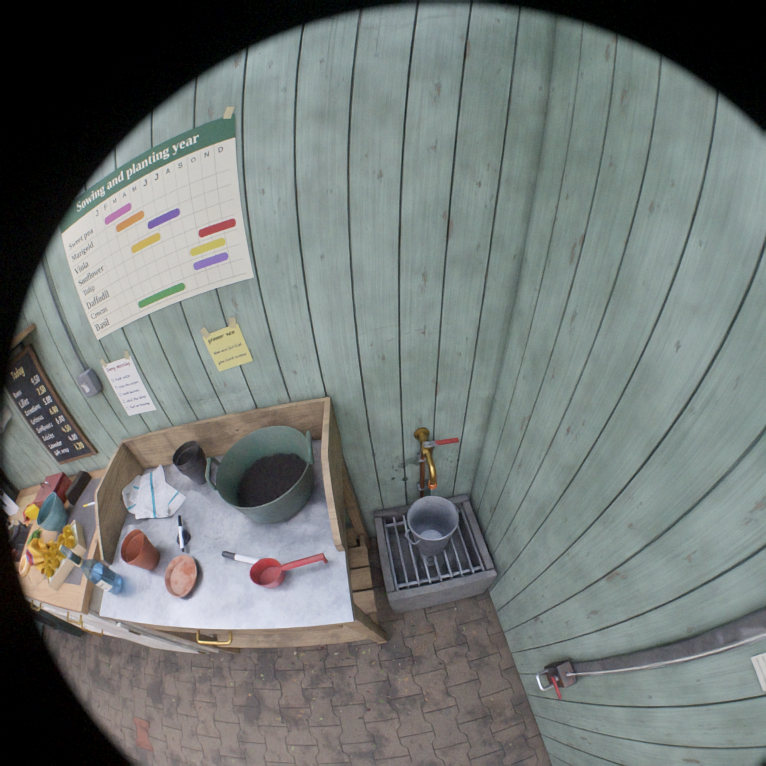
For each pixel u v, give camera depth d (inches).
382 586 54.23
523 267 26.20
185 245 14.55
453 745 32.79
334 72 8.06
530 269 25.13
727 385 9.99
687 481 13.31
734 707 6.76
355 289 24.42
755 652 7.03
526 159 17.64
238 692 32.70
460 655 45.54
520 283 27.56
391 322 28.19
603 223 14.74
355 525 51.07
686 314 11.41
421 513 47.51
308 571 23.83
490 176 18.77
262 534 25.65
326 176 15.62
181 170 9.32
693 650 11.07
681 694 11.27
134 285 14.04
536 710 35.24
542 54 8.09
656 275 12.48
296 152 13.04
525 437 33.03
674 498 14.34
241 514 26.80
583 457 23.29
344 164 15.27
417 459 45.67
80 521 17.90
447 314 29.21
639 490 17.32
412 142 15.12
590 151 12.34
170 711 23.47
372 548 60.08
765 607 7.21
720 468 11.00
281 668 38.76
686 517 13.43
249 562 22.87
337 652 43.38
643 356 15.32
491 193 20.12
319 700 36.01
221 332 22.19
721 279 8.56
